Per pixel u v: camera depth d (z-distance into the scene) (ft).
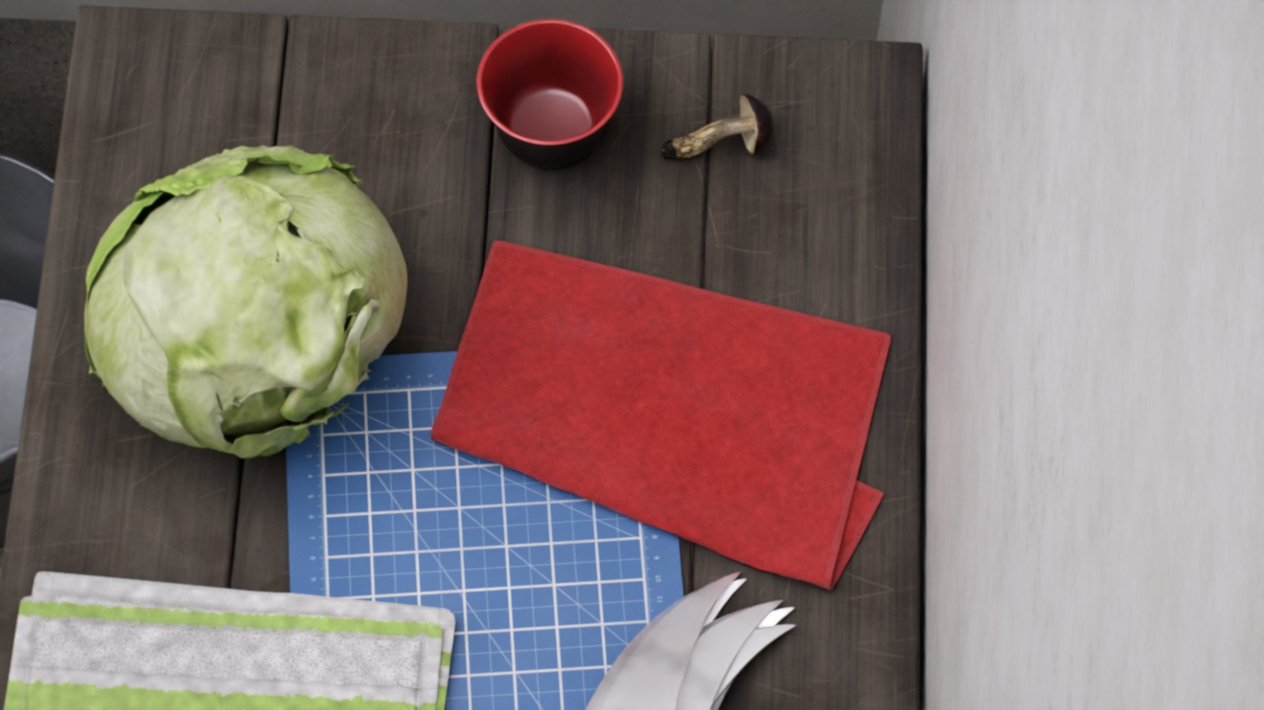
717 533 6.043
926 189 6.453
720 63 6.517
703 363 6.219
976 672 5.089
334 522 6.062
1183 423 3.225
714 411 6.164
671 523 6.044
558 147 6.233
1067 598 4.042
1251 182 2.913
